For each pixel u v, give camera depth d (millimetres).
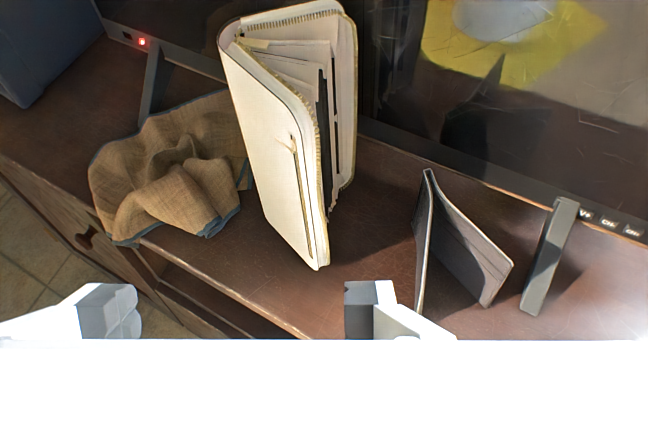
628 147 312
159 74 549
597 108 304
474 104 355
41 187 700
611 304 395
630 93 285
